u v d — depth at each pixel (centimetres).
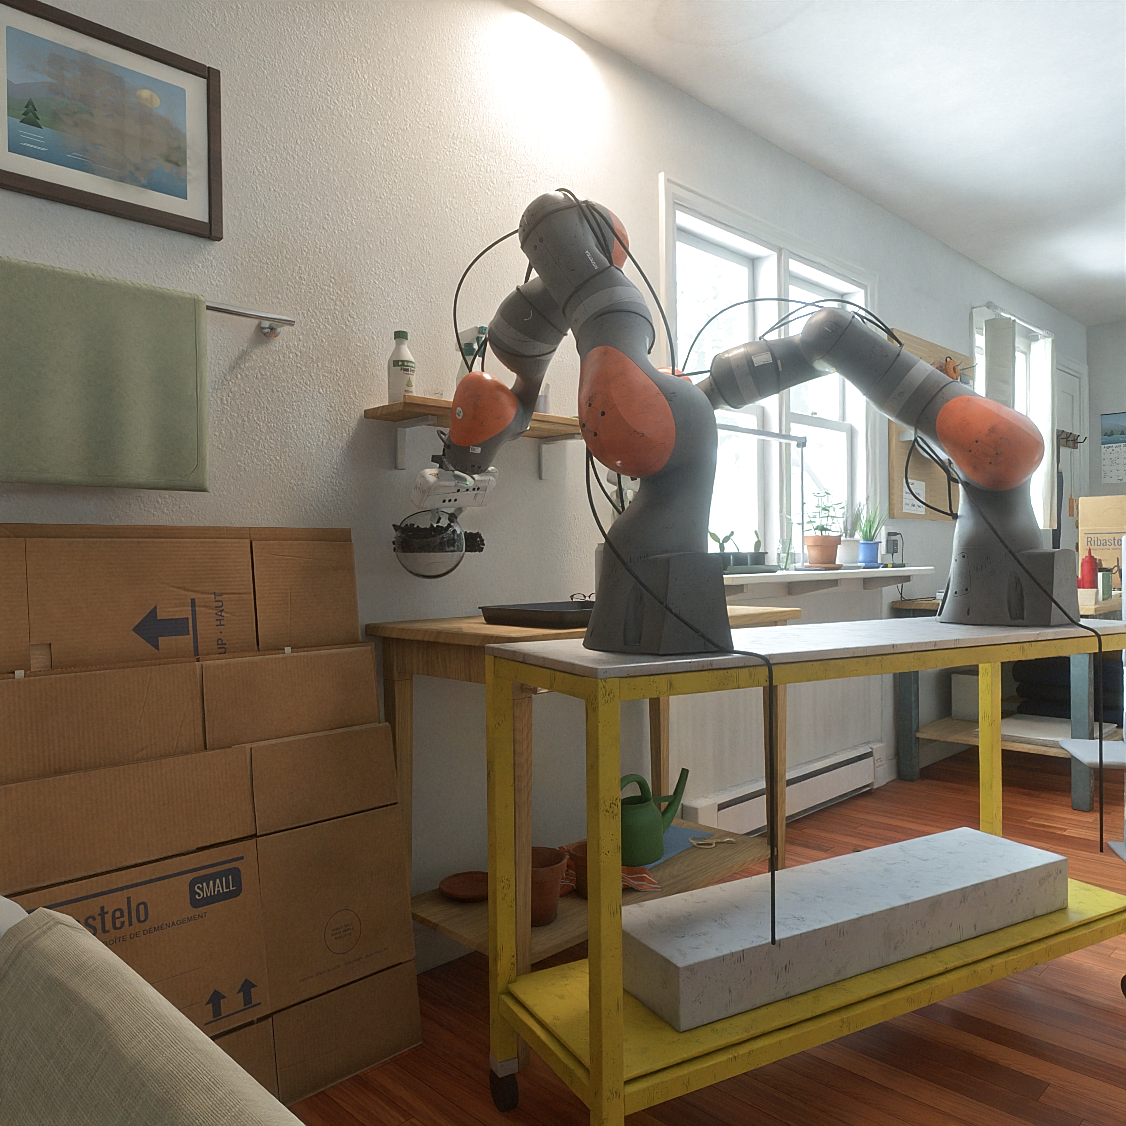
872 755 345.1
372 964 167.8
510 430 180.9
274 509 178.1
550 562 231.9
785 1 228.1
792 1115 149.2
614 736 120.5
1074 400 549.4
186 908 146.5
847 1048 169.2
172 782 148.0
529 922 164.6
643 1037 133.3
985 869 173.6
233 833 153.7
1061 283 471.8
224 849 152.2
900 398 188.3
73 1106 13.2
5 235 145.3
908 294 382.3
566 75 236.5
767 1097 154.2
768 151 305.3
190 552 161.0
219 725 156.2
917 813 320.9
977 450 177.8
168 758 148.2
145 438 152.6
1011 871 172.4
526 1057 164.4
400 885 174.6
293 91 181.2
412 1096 155.7
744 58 254.1
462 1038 174.3
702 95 274.3
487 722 151.7
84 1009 14.6
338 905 165.0
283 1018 154.6
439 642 177.7
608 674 120.0
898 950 156.5
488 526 217.2
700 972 136.0
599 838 119.5
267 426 177.1
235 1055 148.2
